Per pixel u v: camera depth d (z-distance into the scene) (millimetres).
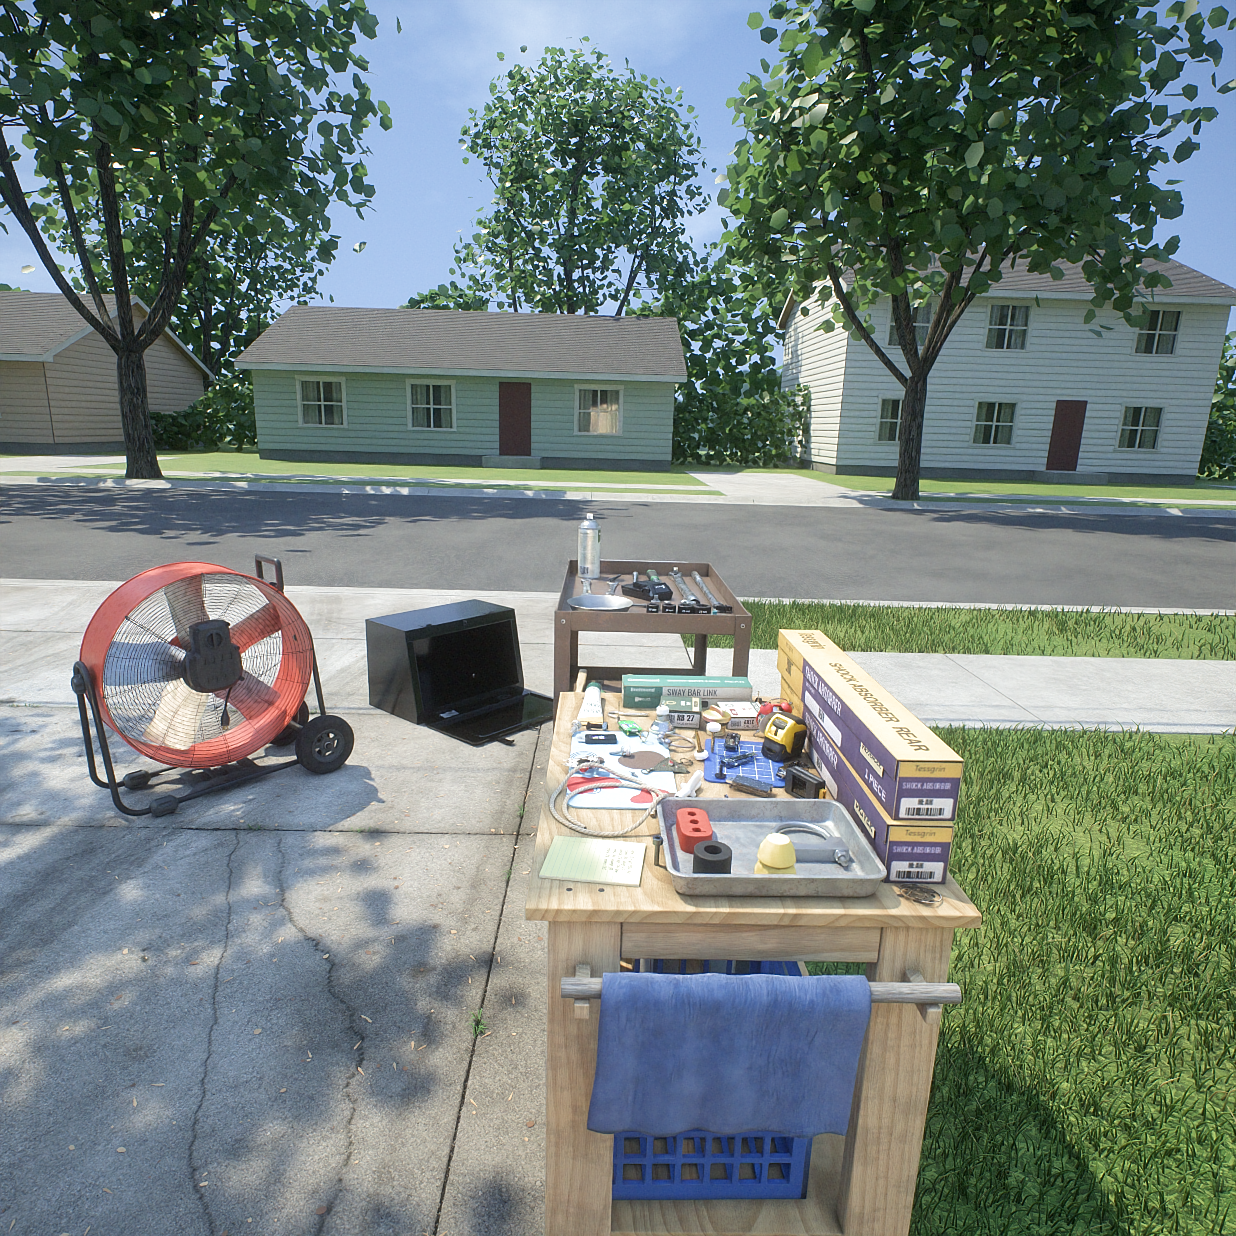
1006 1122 1464
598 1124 941
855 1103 1047
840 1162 1191
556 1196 1059
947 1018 1718
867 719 1104
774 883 953
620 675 2456
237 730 2665
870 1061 1013
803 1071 923
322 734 2790
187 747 2627
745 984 908
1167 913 2124
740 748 1404
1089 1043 1664
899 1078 1020
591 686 1625
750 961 1408
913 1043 1007
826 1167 1182
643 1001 901
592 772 1288
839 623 5109
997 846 2374
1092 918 2057
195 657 2484
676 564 2374
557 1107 1024
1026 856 2408
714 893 957
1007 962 1890
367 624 3421
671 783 1257
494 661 3863
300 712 3081
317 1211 1268
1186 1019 1757
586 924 959
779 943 969
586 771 1265
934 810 990
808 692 1377
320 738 2839
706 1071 926
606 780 1261
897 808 988
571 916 933
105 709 2347
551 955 969
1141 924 2044
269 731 2780
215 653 2526
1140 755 3081
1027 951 1956
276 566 2667
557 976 976
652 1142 1100
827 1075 928
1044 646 4772
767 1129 947
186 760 2541
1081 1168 1371
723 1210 1112
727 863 969
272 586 2640
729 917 936
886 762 1007
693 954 971
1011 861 2373
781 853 967
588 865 1015
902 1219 1076
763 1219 1101
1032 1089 1514
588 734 1419
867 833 1065
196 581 2595
